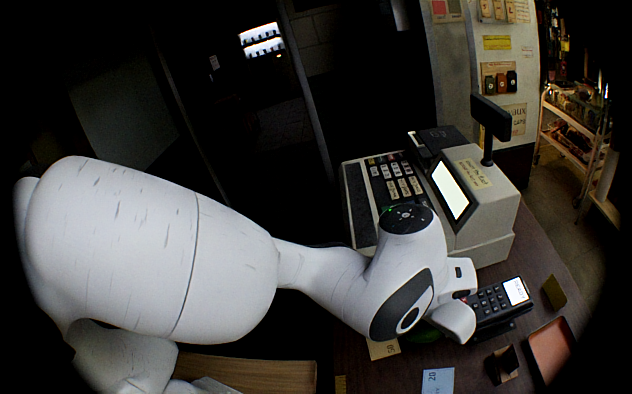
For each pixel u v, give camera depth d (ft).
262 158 11.840
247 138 12.902
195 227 0.459
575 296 1.306
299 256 1.078
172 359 1.115
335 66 5.934
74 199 0.309
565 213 4.999
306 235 7.282
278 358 4.547
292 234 7.450
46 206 0.270
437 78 2.944
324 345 4.610
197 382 1.680
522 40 3.960
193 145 6.939
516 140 5.391
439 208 1.962
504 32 3.942
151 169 5.320
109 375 0.650
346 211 2.262
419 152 2.320
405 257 0.968
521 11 3.559
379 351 1.663
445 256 1.089
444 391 1.253
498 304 1.365
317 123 6.734
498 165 5.822
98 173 0.371
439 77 2.935
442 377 1.344
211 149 14.726
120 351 0.799
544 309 1.391
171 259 0.399
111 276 0.326
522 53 4.133
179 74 20.307
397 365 1.536
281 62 17.608
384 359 1.604
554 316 1.297
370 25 5.327
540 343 1.191
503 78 4.449
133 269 0.350
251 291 0.503
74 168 0.338
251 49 17.285
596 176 5.339
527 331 1.333
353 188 2.449
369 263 1.100
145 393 0.857
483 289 1.499
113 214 0.351
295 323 5.170
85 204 0.321
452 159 2.009
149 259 0.372
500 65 4.351
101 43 3.655
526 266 1.767
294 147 11.886
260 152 12.421
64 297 0.291
